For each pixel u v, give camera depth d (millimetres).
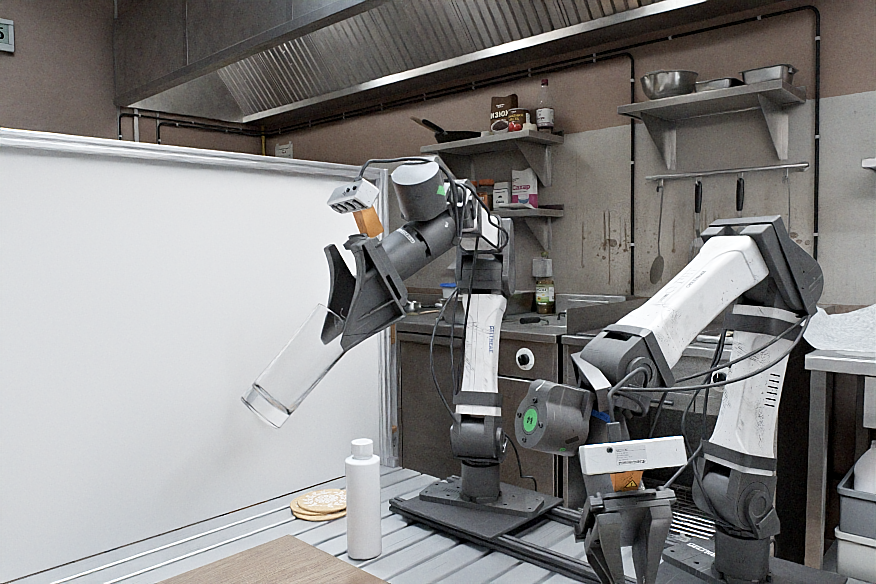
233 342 1120
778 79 2171
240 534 1034
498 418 1064
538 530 1037
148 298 1012
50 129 3724
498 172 3352
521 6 2888
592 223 3006
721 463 784
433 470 2768
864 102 2258
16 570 887
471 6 3016
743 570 778
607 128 2929
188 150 1030
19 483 888
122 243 981
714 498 779
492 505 1049
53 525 921
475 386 1055
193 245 1063
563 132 3080
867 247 2277
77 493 944
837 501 2380
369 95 3827
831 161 2339
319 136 4325
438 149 3243
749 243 741
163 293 1029
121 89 3881
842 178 2318
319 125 4319
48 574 901
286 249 1192
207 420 1090
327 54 3738
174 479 1051
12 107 3579
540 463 2363
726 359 1909
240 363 1131
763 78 2273
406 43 3370
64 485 930
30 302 892
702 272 737
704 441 811
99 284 958
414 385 2818
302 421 1229
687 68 2672
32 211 891
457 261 1101
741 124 2542
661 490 623
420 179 764
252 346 1147
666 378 694
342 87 3851
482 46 3133
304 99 4115
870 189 2261
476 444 1035
